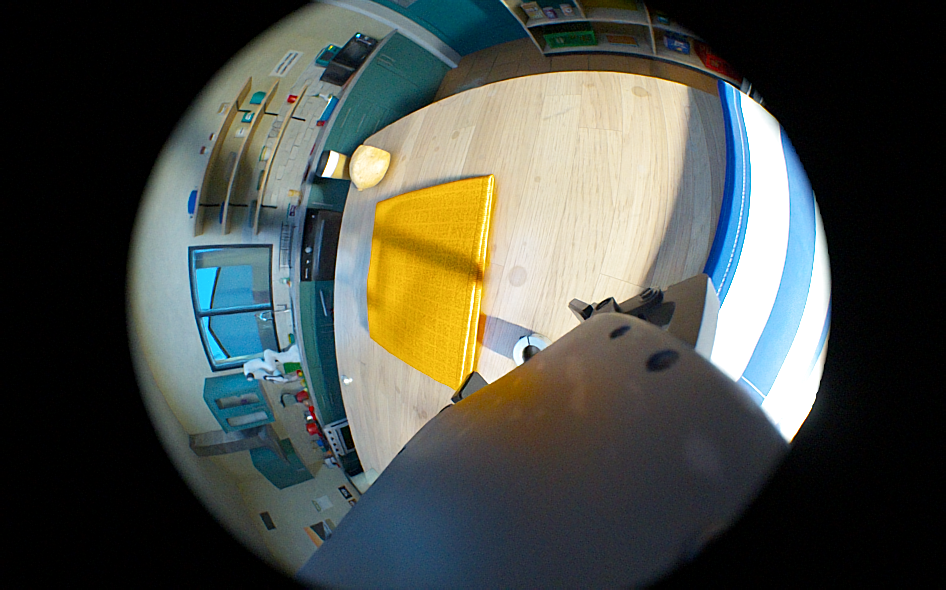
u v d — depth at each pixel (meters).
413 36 0.694
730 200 0.059
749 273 0.059
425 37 0.763
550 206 0.159
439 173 0.230
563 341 0.061
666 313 0.055
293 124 0.896
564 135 0.140
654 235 0.114
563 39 0.494
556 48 0.616
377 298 0.305
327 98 0.906
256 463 0.935
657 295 0.058
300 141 1.061
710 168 0.069
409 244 0.248
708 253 0.087
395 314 0.281
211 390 0.679
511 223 0.182
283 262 1.350
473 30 0.720
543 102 0.142
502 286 0.193
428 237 0.229
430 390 0.270
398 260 0.262
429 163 0.240
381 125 1.212
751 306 0.059
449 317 0.215
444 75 1.333
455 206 0.201
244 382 1.080
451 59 1.139
